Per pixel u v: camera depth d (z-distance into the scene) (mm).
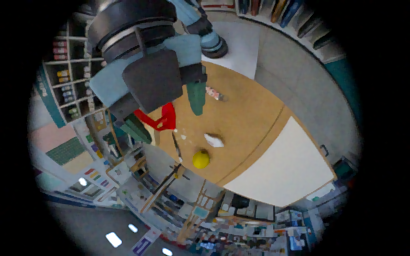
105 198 1475
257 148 276
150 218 1982
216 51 303
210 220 1036
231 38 260
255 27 152
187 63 59
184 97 338
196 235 3867
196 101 122
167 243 2350
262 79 670
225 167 381
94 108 725
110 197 1765
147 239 1022
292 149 189
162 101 53
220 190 1746
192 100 138
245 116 261
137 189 2920
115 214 1824
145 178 3675
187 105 346
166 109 397
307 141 136
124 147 2107
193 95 123
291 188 209
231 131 305
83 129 746
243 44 252
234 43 272
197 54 55
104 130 1391
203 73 88
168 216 2253
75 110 364
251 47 241
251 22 316
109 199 1651
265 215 1473
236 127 290
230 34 247
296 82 410
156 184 3416
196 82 96
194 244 2876
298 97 462
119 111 53
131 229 1680
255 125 253
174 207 2926
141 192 2900
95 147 1114
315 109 320
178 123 404
